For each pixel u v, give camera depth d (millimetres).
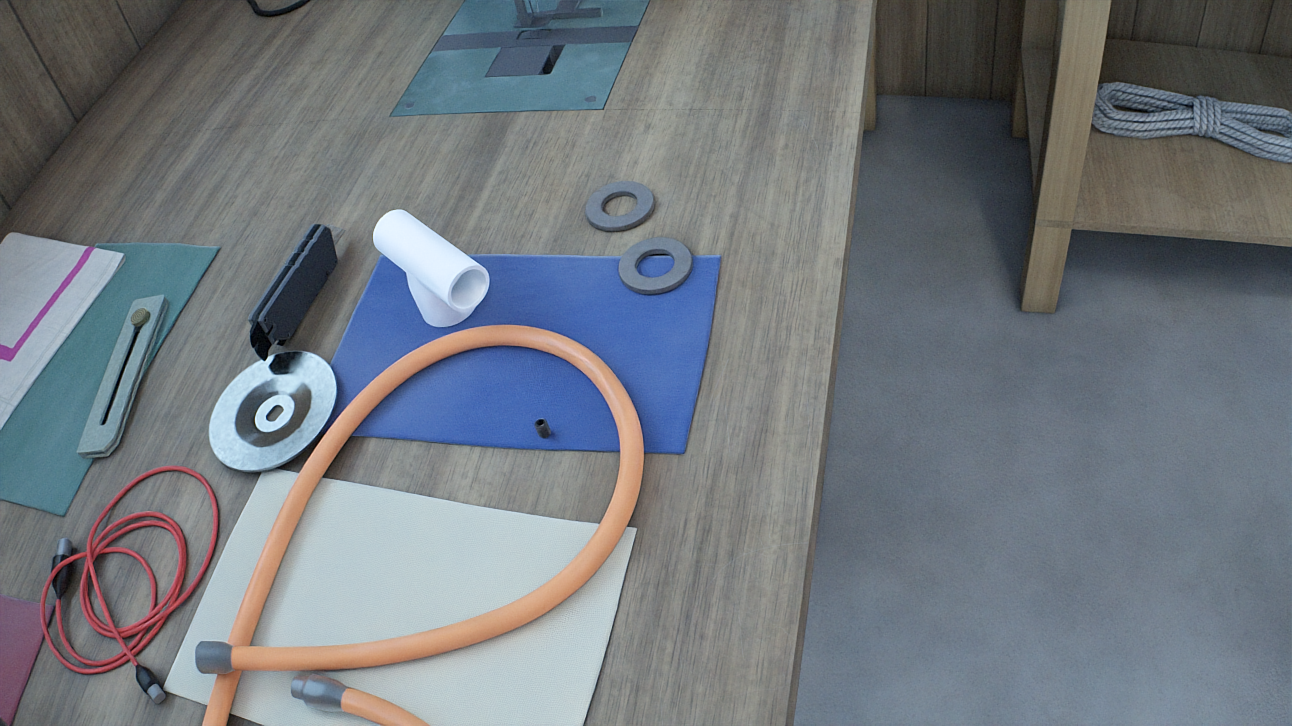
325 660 486
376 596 525
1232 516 1399
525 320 644
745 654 494
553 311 647
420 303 630
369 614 518
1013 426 1529
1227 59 1743
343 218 729
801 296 640
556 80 815
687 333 626
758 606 510
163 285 702
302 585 531
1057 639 1309
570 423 589
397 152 774
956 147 1946
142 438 608
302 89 856
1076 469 1472
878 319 1681
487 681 491
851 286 1731
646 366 612
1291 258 1710
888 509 1456
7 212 818
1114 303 1669
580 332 634
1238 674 1248
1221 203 1496
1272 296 1656
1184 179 1534
